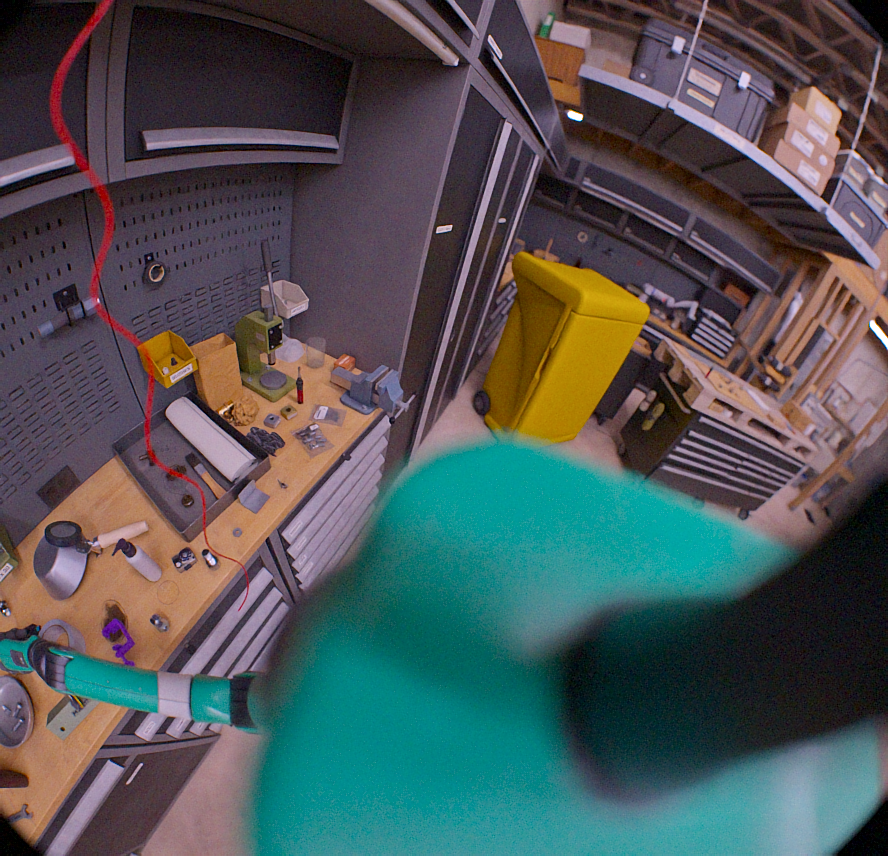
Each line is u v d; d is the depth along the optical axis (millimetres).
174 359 716
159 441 755
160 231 556
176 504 652
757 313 2783
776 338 2752
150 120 287
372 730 51
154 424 770
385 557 83
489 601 79
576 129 2864
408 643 67
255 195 830
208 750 721
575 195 3195
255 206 786
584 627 76
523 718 58
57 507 503
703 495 2315
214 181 615
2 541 299
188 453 762
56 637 318
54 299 376
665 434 2143
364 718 52
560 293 1762
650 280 3516
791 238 1651
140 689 286
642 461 2348
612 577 91
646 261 3411
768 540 120
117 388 621
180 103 312
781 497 3122
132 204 451
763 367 2372
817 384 2154
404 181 763
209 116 378
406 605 74
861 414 2589
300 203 905
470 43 464
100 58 141
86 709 261
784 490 3287
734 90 842
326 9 298
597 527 105
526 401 2171
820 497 3267
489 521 98
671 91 1043
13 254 249
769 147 934
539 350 2015
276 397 977
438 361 1571
